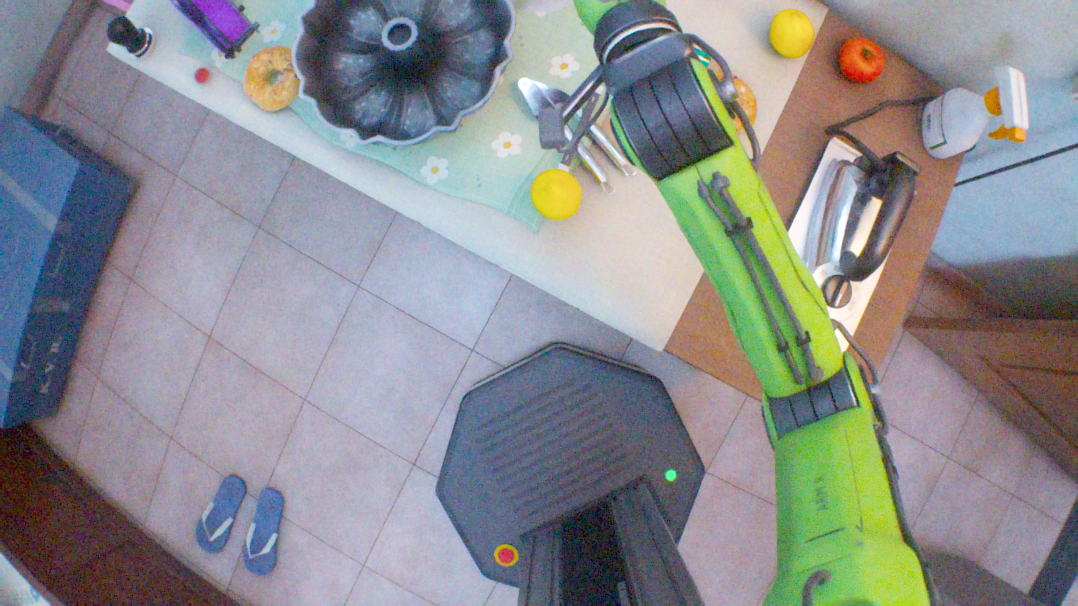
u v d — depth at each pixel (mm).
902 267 872
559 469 1393
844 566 340
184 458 1624
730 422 1652
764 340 541
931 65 863
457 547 1634
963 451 1662
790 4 865
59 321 1482
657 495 1395
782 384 557
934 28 776
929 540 1655
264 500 1613
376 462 1635
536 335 1648
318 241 1643
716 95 449
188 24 850
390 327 1642
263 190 1643
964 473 1661
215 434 1628
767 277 512
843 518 389
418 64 797
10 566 1097
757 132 862
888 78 877
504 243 852
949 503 1658
